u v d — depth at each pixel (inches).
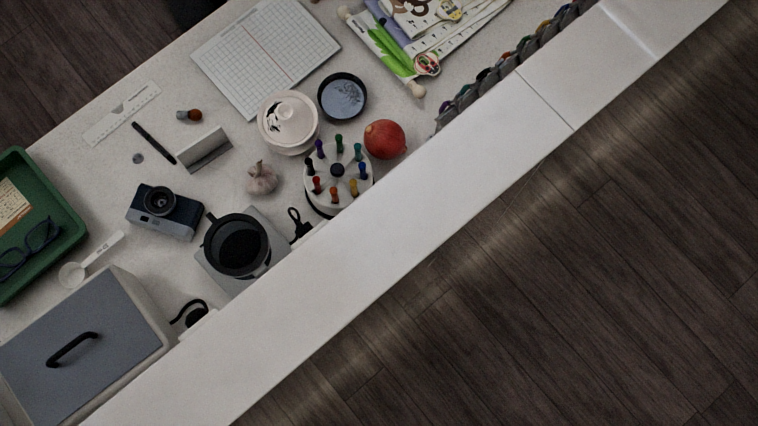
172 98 49.73
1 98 87.88
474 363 80.07
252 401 36.55
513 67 46.00
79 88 88.18
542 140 40.02
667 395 79.24
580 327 81.06
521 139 40.04
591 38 41.56
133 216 46.19
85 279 45.98
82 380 40.49
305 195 48.03
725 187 85.12
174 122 49.30
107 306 41.52
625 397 79.19
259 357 37.09
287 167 48.51
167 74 50.17
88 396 40.28
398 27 50.47
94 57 89.20
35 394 40.30
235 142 48.95
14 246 47.00
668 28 41.72
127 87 49.93
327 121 49.34
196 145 46.26
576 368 79.95
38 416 40.00
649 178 85.38
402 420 78.57
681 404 79.00
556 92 40.73
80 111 49.49
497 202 47.43
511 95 40.68
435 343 80.60
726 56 89.32
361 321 47.54
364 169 43.09
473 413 78.76
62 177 48.32
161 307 46.18
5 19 90.55
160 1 91.11
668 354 80.33
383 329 72.33
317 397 79.16
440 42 50.32
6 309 46.15
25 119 87.19
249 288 37.97
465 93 49.85
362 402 79.03
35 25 90.31
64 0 91.17
